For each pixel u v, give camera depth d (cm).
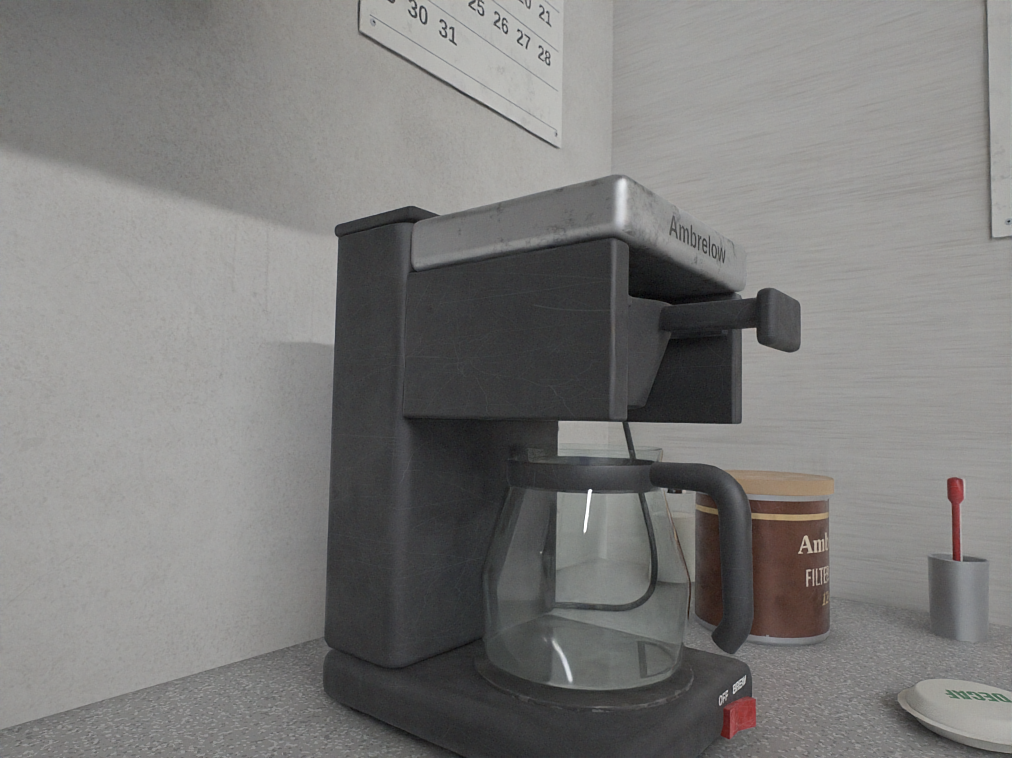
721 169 95.8
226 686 50.6
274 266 59.5
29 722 44.1
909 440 79.5
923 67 80.8
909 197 80.9
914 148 80.9
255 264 58.1
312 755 40.6
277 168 60.0
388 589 43.3
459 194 78.9
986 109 76.6
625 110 106.1
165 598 51.6
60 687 46.0
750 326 39.0
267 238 59.0
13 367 44.2
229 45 56.6
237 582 56.2
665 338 43.5
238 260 56.9
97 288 48.3
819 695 51.2
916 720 47.2
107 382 48.7
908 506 79.2
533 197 37.8
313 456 62.3
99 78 48.6
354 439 46.2
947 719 43.9
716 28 97.5
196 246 54.0
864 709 48.8
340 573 46.3
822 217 87.0
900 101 82.1
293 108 61.4
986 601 65.4
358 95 67.3
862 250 83.8
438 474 46.0
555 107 94.1
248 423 57.3
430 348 42.1
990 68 76.2
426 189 74.6
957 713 43.8
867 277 83.3
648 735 35.4
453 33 77.8
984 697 46.0
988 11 76.6
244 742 42.0
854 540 82.5
